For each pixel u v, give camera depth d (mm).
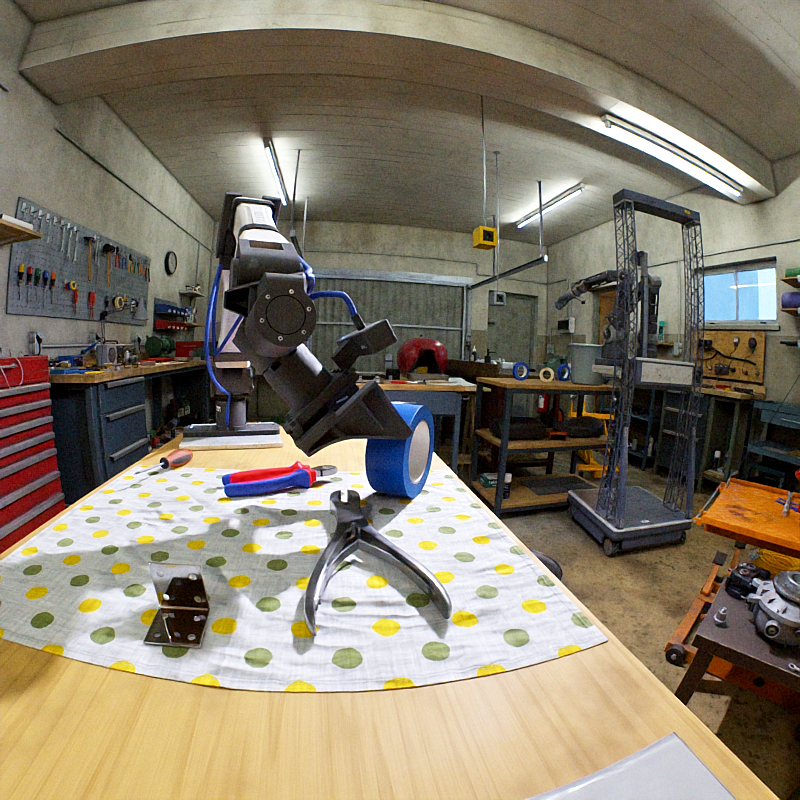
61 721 97
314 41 1271
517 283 5668
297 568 293
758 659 455
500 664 189
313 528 370
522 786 104
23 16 764
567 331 5137
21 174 1157
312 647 201
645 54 1297
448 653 201
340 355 407
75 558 235
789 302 1757
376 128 2614
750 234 2168
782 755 426
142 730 111
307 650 198
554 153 2746
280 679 170
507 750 126
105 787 76
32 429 1147
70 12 867
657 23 1051
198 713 133
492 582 282
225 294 333
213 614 217
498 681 176
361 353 404
